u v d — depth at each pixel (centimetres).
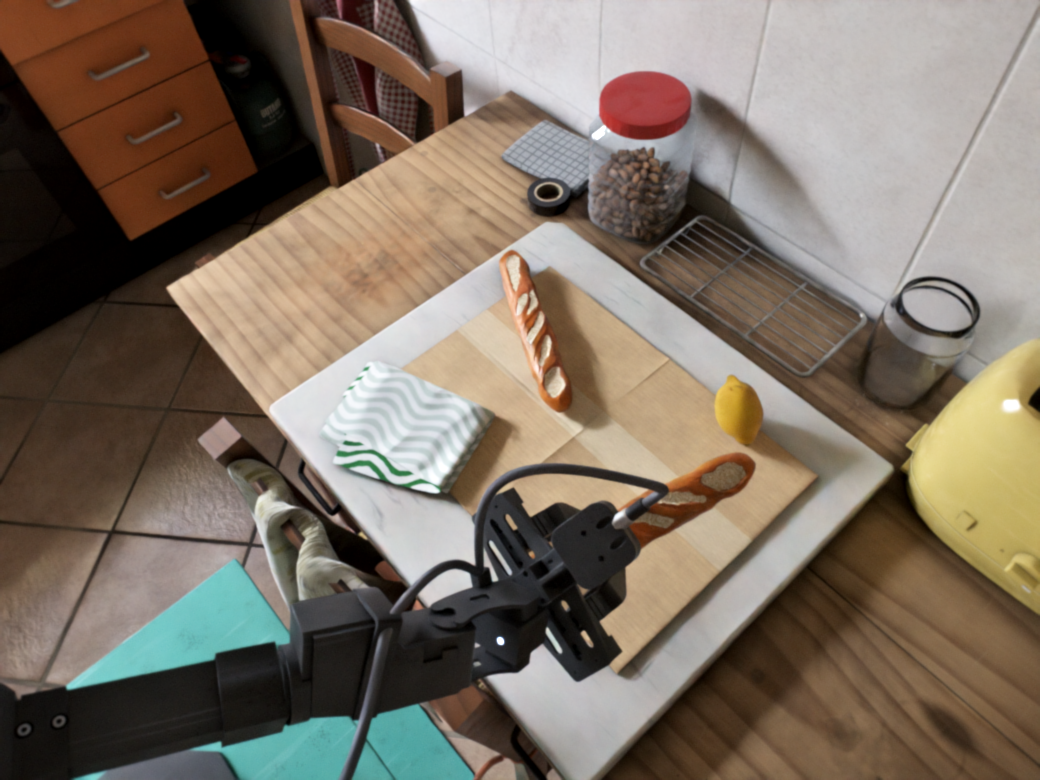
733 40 87.3
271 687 43.2
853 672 71.2
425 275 103.7
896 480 82.2
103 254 200.6
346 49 137.8
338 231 109.7
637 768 67.7
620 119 90.7
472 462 82.6
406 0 138.5
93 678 79.8
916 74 73.0
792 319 95.6
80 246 192.8
